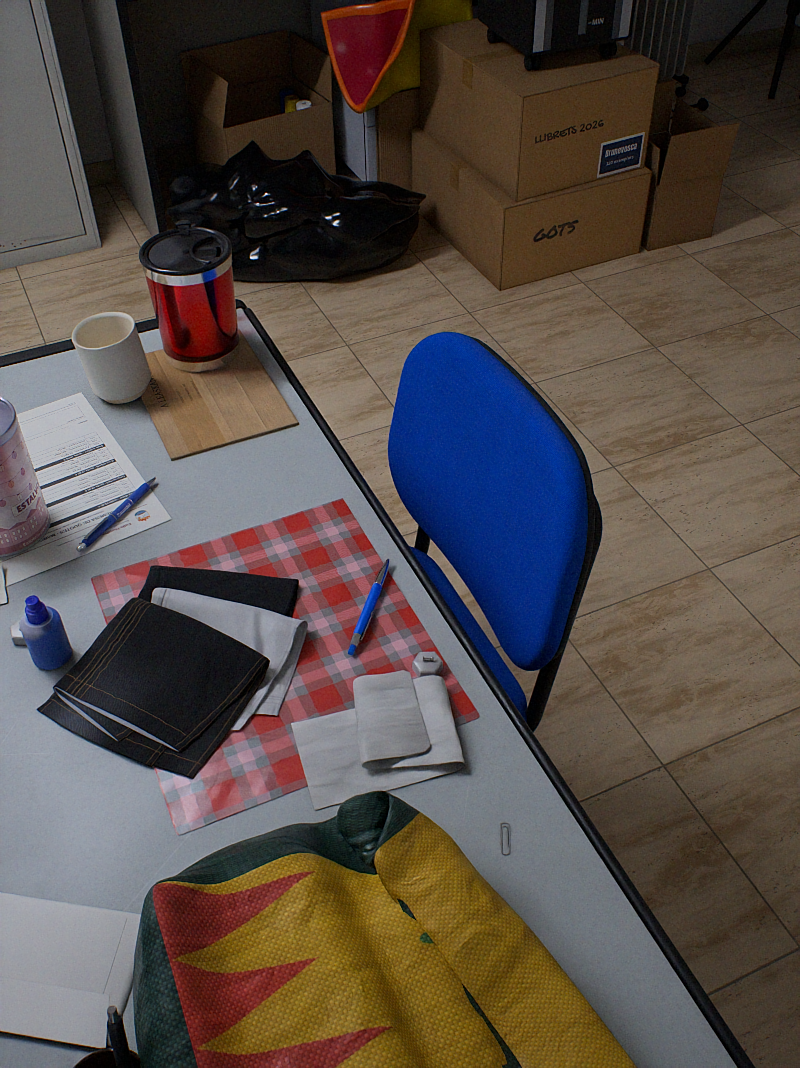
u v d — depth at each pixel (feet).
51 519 4.068
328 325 9.418
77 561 3.907
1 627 3.680
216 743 3.305
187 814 3.138
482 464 4.238
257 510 4.091
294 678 3.497
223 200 9.421
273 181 9.452
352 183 10.208
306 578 3.823
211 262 4.451
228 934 2.545
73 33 10.414
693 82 13.229
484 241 9.745
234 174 9.437
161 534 4.003
